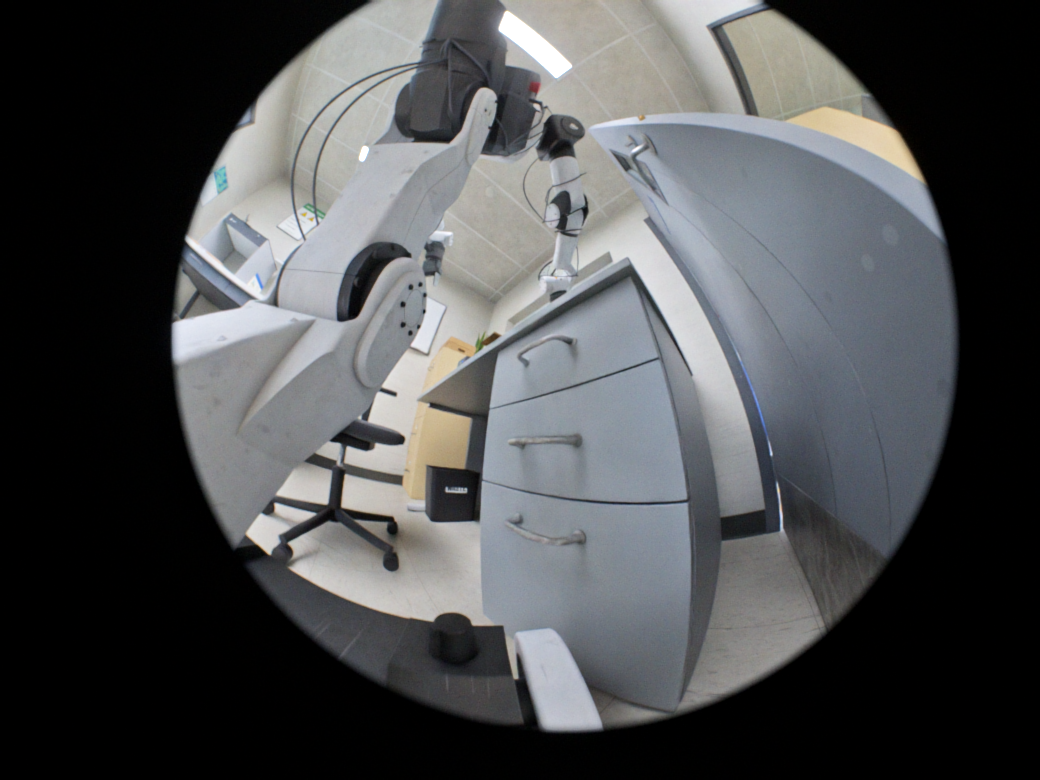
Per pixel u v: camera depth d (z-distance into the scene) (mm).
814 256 97
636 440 209
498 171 1449
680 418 215
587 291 369
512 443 286
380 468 1111
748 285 311
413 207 182
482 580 219
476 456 1210
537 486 265
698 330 861
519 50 537
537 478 273
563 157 461
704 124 128
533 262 2395
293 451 51
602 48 530
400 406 1493
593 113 1035
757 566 187
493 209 1776
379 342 131
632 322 286
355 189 124
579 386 302
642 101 897
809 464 172
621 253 1499
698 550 124
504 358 504
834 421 110
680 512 139
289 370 55
